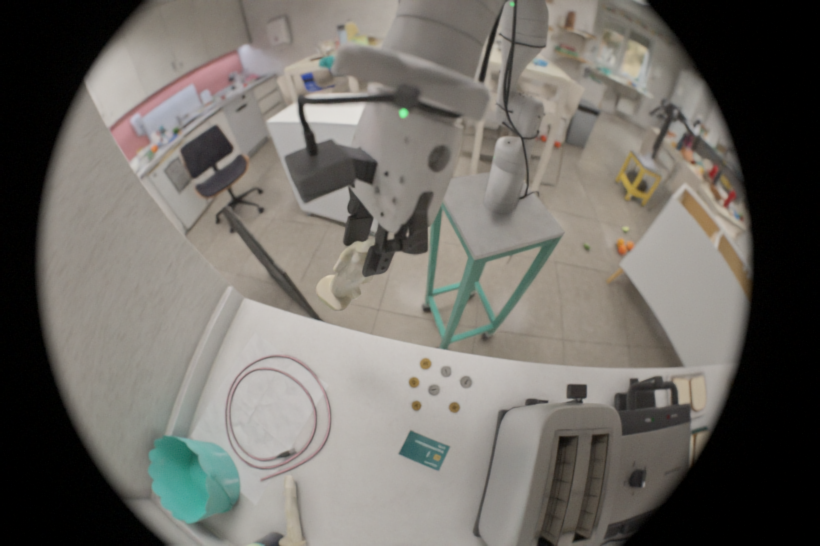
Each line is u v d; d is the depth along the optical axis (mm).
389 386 467
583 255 1636
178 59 1456
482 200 705
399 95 103
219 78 2351
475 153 1840
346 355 510
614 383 397
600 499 158
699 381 299
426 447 390
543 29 263
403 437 406
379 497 336
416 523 300
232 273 1767
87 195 178
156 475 236
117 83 923
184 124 2010
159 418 322
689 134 1138
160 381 344
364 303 1557
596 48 2879
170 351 380
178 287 404
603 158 2492
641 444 230
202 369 457
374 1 1828
